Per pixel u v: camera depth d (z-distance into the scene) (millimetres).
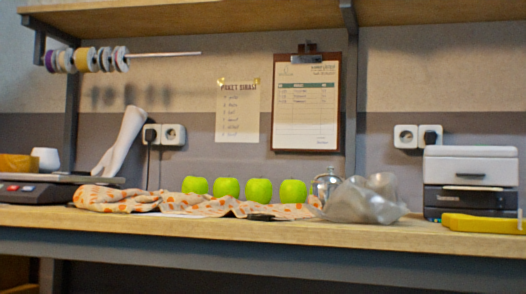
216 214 1002
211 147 1692
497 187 1136
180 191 1708
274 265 877
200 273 1669
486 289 790
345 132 1584
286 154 1626
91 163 1802
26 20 1576
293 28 1617
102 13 1536
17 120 1894
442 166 1113
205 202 1133
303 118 1593
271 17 1519
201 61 1724
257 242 887
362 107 1576
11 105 1905
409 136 1513
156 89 1759
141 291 1717
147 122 1758
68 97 1797
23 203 1240
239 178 1659
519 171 1451
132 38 1797
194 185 1479
